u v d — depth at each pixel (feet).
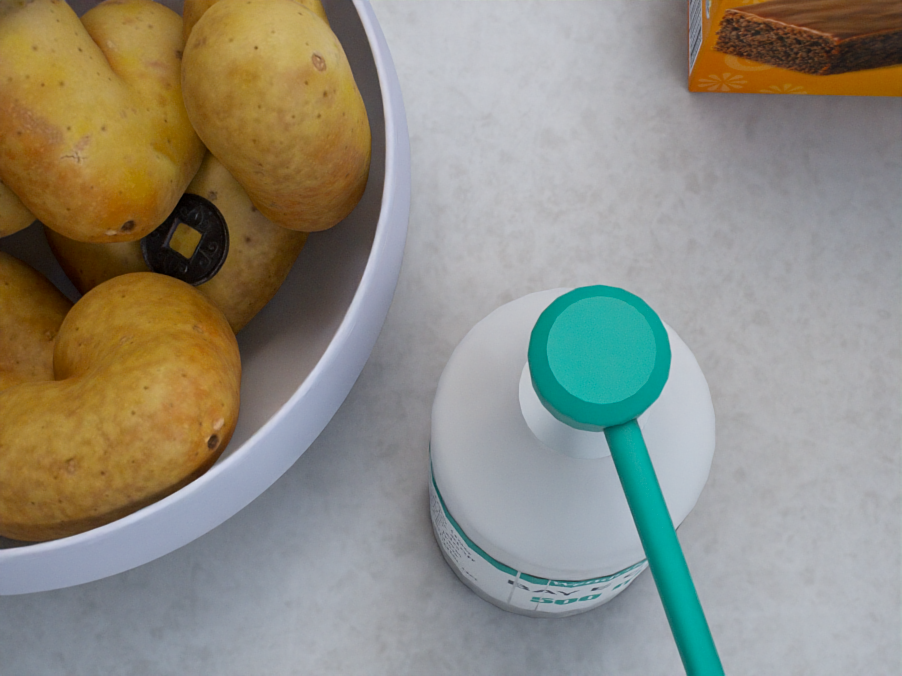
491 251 2.111
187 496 1.683
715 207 2.127
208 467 1.721
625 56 2.167
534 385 1.413
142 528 1.687
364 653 2.008
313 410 1.736
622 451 1.399
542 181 2.131
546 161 2.136
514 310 1.653
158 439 1.669
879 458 2.064
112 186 1.774
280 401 1.951
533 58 2.165
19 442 1.695
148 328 1.751
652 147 2.142
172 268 1.907
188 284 1.846
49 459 1.681
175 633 2.010
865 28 1.976
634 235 2.118
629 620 2.020
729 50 2.038
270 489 2.047
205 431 1.696
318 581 2.025
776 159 2.141
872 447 2.067
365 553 2.032
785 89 2.141
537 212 2.123
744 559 2.037
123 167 1.777
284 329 2.004
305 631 2.013
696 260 2.112
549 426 1.525
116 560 1.721
